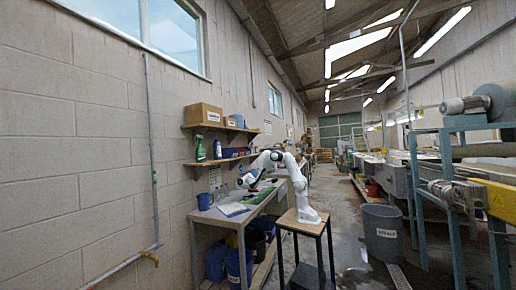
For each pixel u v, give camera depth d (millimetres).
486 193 886
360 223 2621
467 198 917
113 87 995
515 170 1313
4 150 641
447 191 1049
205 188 1657
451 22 2804
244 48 2824
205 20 1923
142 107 1145
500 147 1163
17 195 660
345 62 6365
